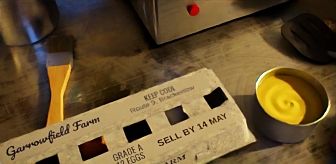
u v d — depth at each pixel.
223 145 0.391
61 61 0.525
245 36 0.567
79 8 0.618
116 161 0.358
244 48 0.550
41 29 0.558
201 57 0.540
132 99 0.406
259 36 0.566
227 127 0.381
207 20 0.535
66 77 0.508
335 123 0.463
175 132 0.378
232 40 0.562
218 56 0.541
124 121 0.388
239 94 0.495
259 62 0.532
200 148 0.377
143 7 0.525
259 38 0.564
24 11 0.518
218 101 0.464
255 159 0.433
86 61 0.539
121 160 0.358
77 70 0.528
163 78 0.516
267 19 0.591
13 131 0.464
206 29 0.579
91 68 0.530
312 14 0.575
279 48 0.549
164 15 0.490
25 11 0.519
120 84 0.510
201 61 0.535
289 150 0.439
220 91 0.451
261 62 0.532
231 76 0.516
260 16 0.596
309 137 0.450
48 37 0.574
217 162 0.431
